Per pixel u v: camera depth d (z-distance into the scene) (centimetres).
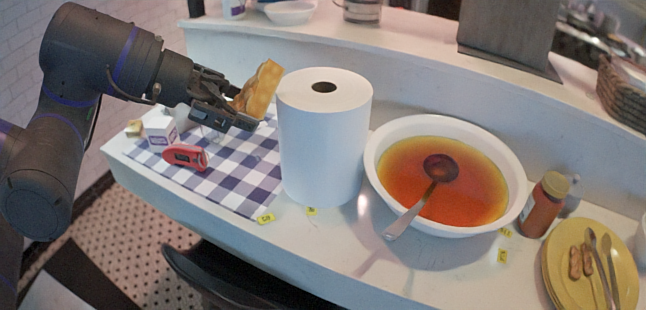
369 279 48.7
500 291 45.0
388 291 47.0
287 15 71.7
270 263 60.2
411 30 74.5
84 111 35.2
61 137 28.8
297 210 59.9
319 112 47.3
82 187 166.8
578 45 197.7
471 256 51.0
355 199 62.0
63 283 128.6
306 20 76.4
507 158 56.9
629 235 49.0
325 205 59.7
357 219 58.3
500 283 46.2
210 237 67.3
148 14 176.3
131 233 162.5
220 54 87.7
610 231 46.6
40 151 24.6
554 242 47.4
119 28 32.9
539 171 62.7
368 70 70.5
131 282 138.1
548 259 44.4
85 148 35.6
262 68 47.2
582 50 197.7
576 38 185.9
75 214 164.4
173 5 192.0
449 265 49.9
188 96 40.6
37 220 23.9
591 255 45.2
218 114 40.4
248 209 59.7
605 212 55.6
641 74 43.3
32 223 23.7
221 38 84.1
